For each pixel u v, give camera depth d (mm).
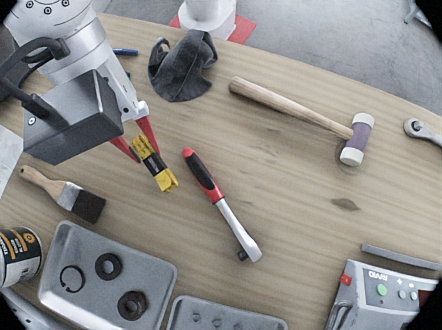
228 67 481
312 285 395
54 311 359
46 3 115
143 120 282
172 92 467
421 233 406
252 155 443
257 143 448
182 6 532
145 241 416
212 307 390
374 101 461
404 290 338
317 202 424
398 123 451
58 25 131
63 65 179
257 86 447
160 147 450
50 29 129
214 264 406
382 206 419
